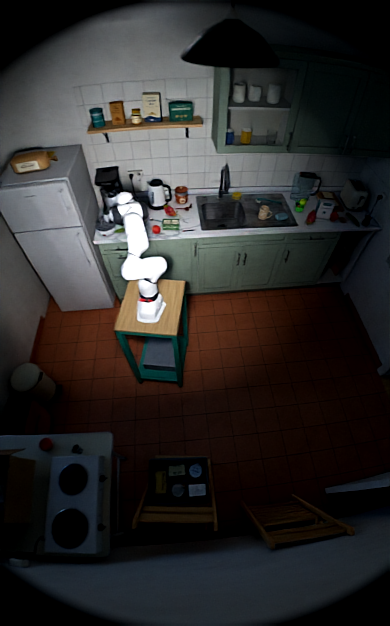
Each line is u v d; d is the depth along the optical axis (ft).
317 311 9.687
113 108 6.004
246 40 2.107
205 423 7.517
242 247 8.066
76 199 6.406
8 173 6.050
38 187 5.723
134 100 6.231
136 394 7.956
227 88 5.419
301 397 7.940
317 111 5.915
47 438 4.810
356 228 7.691
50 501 4.167
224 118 5.937
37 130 6.471
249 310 9.685
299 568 2.686
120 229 7.348
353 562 2.439
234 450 7.128
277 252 8.399
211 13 4.821
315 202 8.368
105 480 4.604
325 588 1.899
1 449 4.806
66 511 4.072
